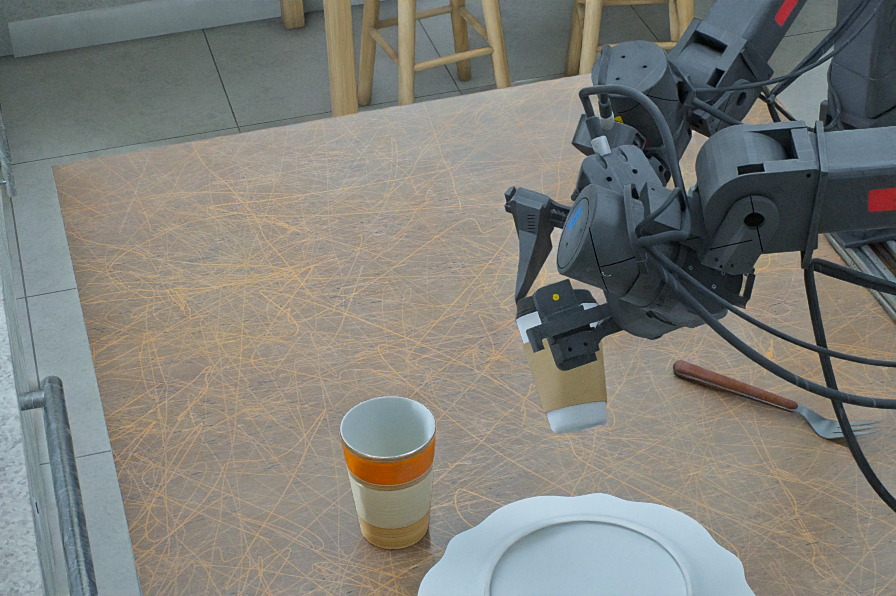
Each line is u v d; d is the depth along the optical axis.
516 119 2.049
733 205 1.125
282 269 1.827
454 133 2.029
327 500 1.549
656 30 3.850
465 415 1.633
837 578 1.454
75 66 3.808
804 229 1.137
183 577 1.480
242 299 1.788
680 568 1.436
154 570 1.487
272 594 1.461
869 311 1.738
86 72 3.785
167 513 1.542
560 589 1.424
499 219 1.887
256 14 3.942
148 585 1.473
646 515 1.507
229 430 1.627
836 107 1.715
